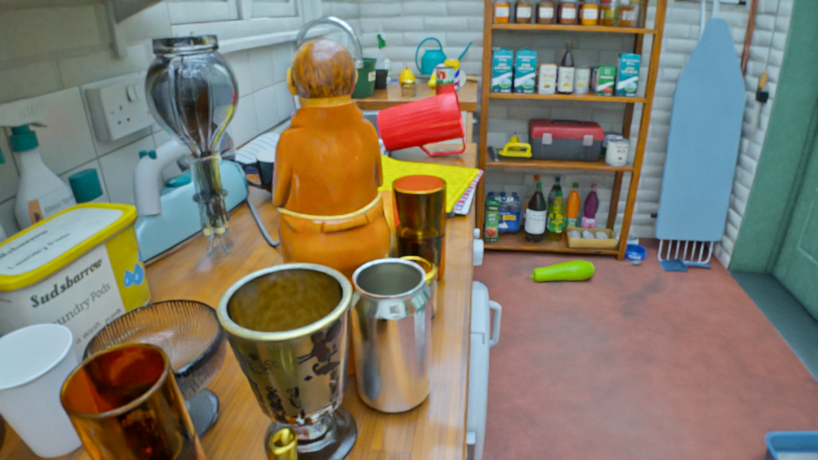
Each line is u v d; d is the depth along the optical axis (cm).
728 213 231.2
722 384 158.5
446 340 48.1
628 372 167.4
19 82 55.5
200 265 63.1
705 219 228.2
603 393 158.6
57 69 62.0
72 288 42.9
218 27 117.4
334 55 32.8
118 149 75.7
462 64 238.2
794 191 203.9
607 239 239.3
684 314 197.9
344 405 40.3
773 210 210.9
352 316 36.1
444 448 36.0
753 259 223.6
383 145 110.0
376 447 36.2
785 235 213.7
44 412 31.9
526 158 234.8
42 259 40.9
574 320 197.4
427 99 100.9
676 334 185.8
